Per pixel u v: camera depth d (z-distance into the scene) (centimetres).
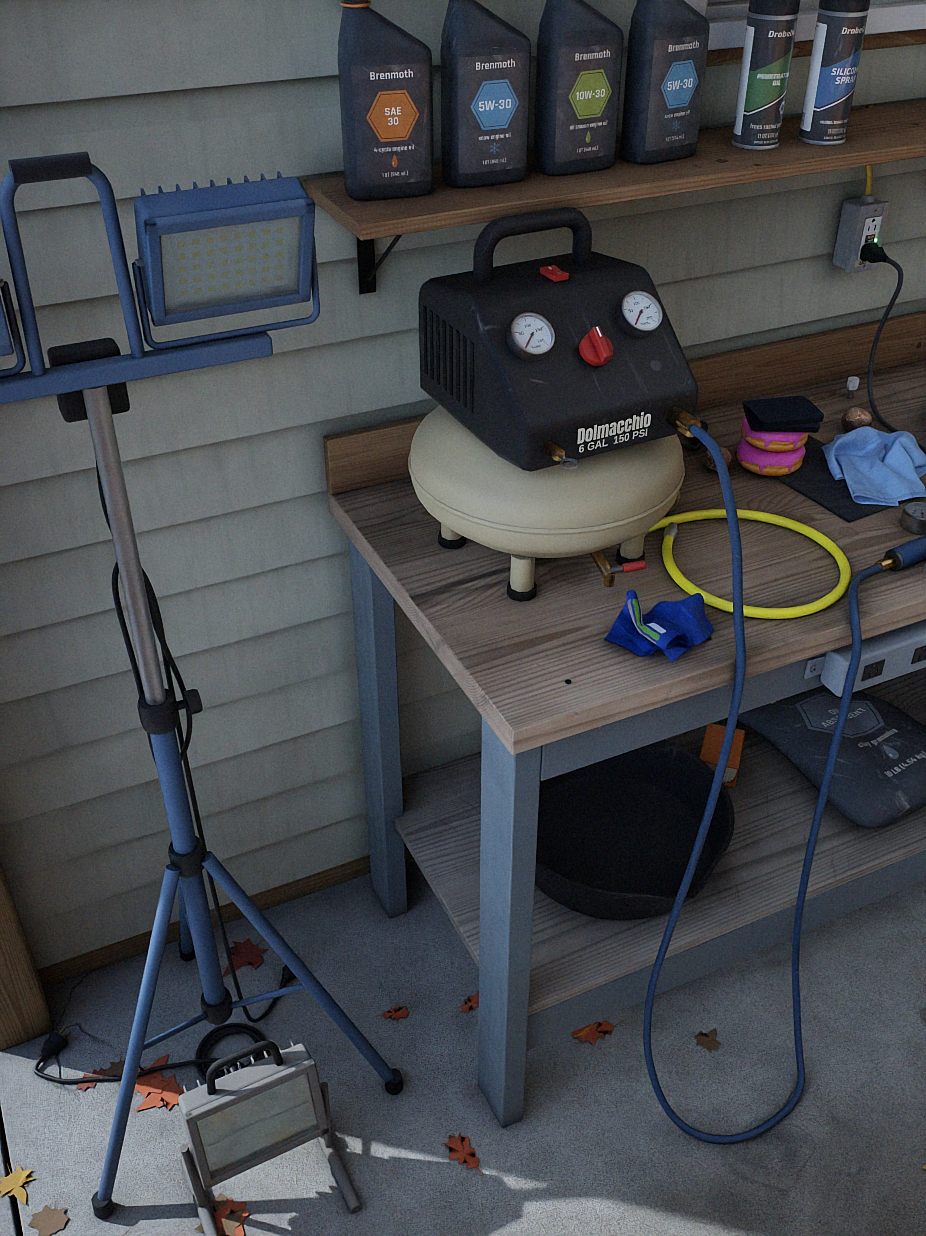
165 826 198.6
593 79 146.2
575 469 142.4
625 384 139.4
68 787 185.9
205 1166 165.6
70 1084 192.2
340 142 150.4
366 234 136.5
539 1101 190.0
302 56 142.8
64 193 139.2
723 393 198.5
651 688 139.4
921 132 170.2
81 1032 200.0
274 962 211.8
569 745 143.1
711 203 181.1
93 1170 180.5
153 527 167.7
